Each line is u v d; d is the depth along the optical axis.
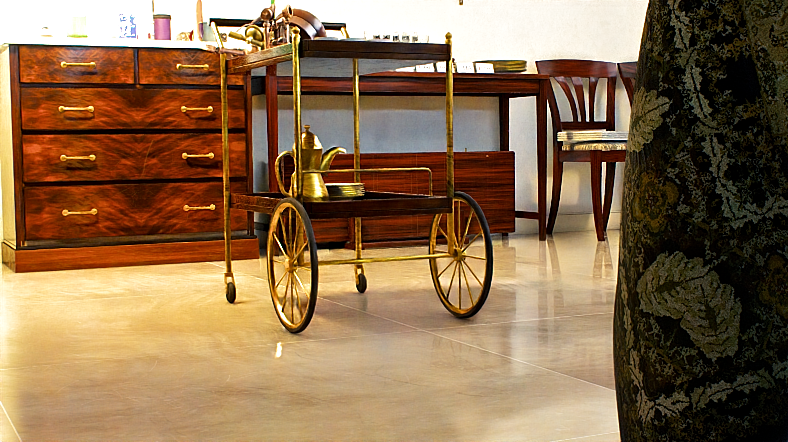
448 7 5.530
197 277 4.011
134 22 4.429
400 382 2.170
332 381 2.188
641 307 1.166
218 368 2.335
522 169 5.767
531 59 5.755
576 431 1.780
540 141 5.311
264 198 3.036
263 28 3.216
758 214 1.138
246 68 3.131
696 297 1.124
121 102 4.390
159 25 4.706
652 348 1.153
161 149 4.468
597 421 1.842
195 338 2.711
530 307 3.151
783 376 1.128
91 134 4.441
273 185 4.741
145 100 4.430
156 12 4.906
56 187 4.300
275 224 2.857
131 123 4.411
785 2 1.093
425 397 2.037
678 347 1.131
